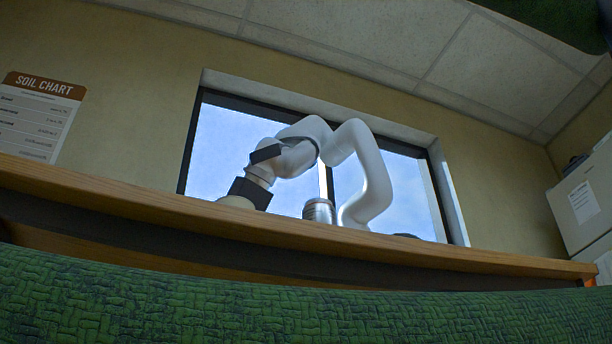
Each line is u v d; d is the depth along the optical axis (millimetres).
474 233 2032
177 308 58
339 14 2163
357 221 1013
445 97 2659
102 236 484
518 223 2256
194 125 1912
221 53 2128
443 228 2151
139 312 55
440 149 2401
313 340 59
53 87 1555
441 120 2592
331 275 587
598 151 1892
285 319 61
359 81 2476
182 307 58
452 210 2171
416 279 642
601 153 1869
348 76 2462
